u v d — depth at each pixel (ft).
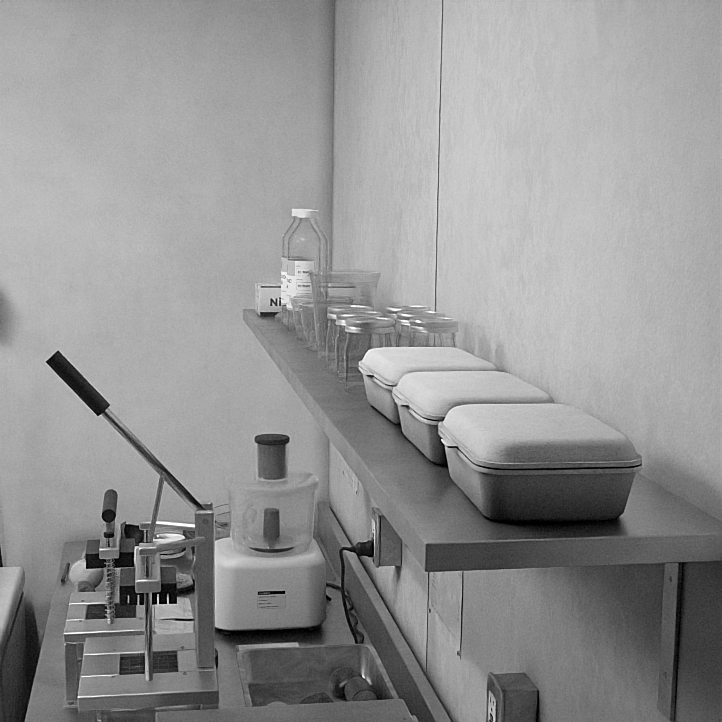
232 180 10.564
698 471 3.641
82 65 10.226
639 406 4.074
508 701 5.138
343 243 10.150
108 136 10.342
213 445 10.865
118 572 9.765
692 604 3.690
